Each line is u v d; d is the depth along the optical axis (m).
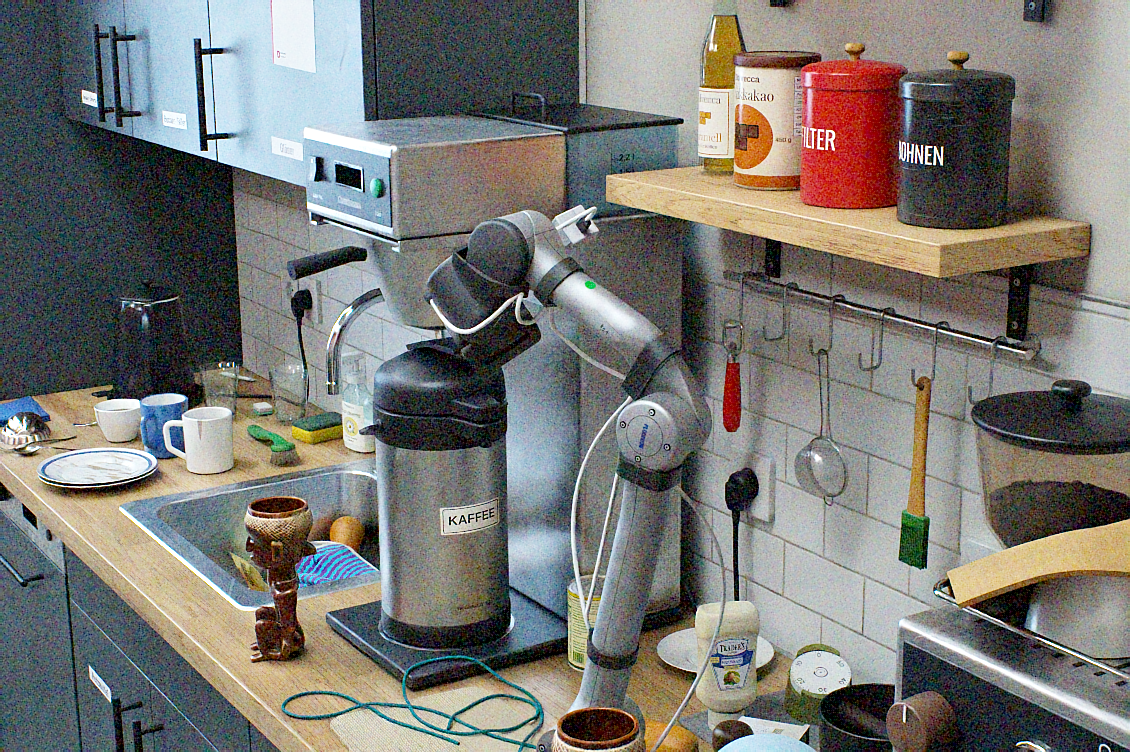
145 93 2.994
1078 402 1.506
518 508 2.348
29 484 2.940
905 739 1.217
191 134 2.834
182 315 3.393
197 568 2.539
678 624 2.332
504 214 2.058
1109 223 1.706
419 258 2.076
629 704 1.791
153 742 2.655
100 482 2.864
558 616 2.305
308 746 1.997
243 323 3.681
